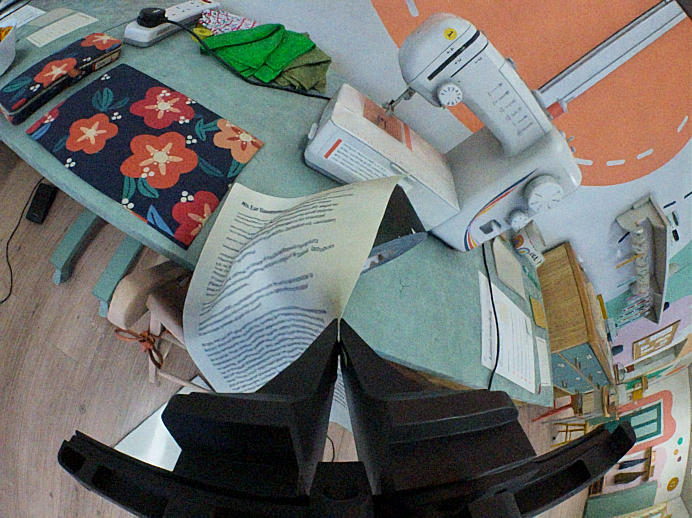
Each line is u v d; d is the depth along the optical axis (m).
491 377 0.414
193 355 0.205
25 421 0.309
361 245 0.132
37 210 0.560
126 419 0.569
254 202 0.296
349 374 0.089
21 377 0.368
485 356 0.436
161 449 0.581
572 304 0.739
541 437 1.889
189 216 0.245
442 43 0.226
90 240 0.707
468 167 0.413
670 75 0.206
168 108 0.272
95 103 0.210
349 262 0.127
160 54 0.299
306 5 0.474
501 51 0.464
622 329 1.307
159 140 0.252
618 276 0.924
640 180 0.537
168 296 0.231
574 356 0.742
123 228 0.210
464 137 0.694
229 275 0.204
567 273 0.807
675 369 2.144
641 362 2.962
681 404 1.766
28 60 0.131
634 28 0.193
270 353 0.220
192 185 0.259
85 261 0.674
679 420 1.587
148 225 0.217
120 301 0.150
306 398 0.058
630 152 0.491
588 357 0.738
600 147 0.539
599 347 0.634
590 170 0.614
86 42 0.183
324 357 0.087
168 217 0.231
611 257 0.853
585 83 0.411
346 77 0.629
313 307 0.149
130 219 0.208
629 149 0.486
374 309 0.334
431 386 0.392
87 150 0.193
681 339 1.249
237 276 0.203
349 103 0.345
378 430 0.053
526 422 1.795
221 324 0.203
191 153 0.272
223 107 0.330
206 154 0.283
